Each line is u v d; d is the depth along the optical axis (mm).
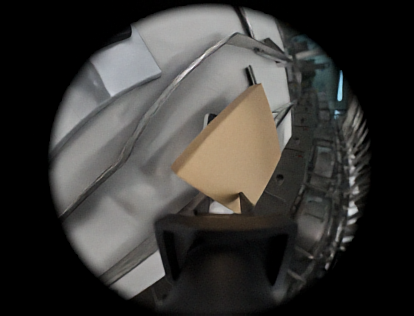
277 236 56
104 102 67
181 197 177
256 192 191
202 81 138
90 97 55
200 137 105
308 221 428
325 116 1035
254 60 194
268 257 55
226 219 64
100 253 91
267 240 57
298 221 471
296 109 1655
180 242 67
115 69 60
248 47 154
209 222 60
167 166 148
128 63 65
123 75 68
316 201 441
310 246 352
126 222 121
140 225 138
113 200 105
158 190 147
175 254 65
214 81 150
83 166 73
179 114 136
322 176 597
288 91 375
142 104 102
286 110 330
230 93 179
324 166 619
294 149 944
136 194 126
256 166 163
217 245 50
